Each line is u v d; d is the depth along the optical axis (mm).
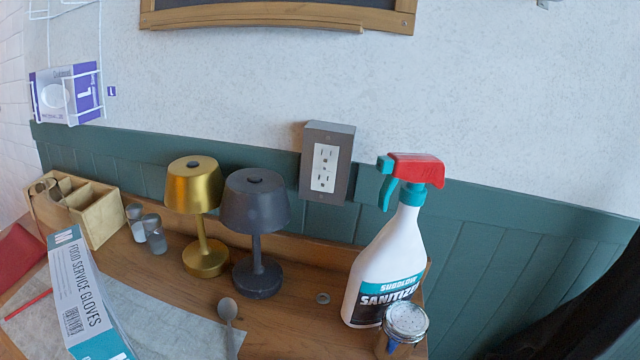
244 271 466
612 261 408
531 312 512
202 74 428
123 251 492
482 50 330
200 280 466
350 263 512
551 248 432
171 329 364
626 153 315
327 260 519
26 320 276
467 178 417
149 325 360
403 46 354
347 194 472
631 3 199
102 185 535
